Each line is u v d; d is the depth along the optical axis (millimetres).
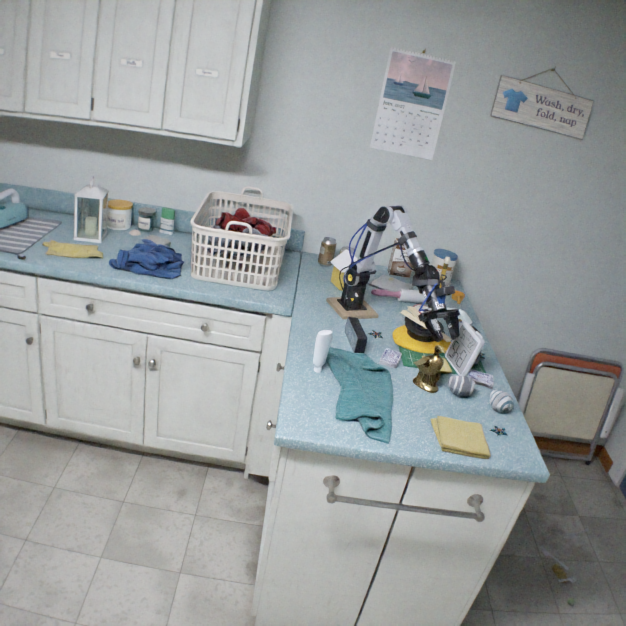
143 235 2525
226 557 2185
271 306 2142
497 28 2237
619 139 2423
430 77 2336
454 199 2580
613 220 2597
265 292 2226
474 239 2664
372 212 2618
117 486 2397
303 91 2383
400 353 1956
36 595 1840
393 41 2280
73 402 2390
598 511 2783
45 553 2009
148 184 2576
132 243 2423
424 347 2035
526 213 2599
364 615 1847
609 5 2157
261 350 2273
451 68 2315
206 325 2177
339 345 1962
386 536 1668
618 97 2338
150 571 2052
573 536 2581
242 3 1943
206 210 2454
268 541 1687
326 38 2281
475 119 2416
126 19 1967
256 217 2640
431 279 1876
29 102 2101
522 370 2978
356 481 1571
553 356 2917
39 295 2163
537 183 2533
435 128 2435
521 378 3001
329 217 2634
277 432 1495
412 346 2026
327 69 2339
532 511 2718
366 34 2270
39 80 2066
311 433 1515
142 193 2596
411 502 1604
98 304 2182
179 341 2242
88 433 2461
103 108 2117
